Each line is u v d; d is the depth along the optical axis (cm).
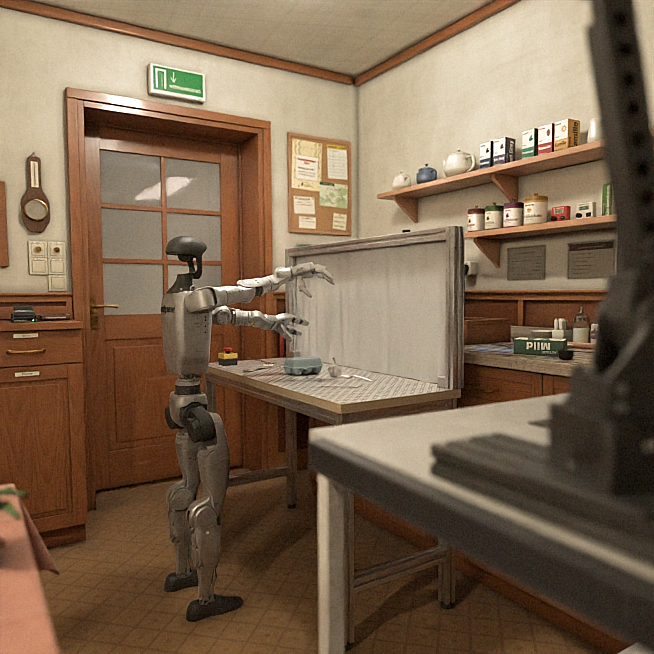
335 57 341.5
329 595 95.6
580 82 242.7
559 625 193.6
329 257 270.8
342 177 373.4
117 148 325.0
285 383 214.9
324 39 317.1
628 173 53.4
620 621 46.4
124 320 331.7
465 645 184.2
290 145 351.9
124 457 335.5
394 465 76.7
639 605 44.9
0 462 238.9
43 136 281.9
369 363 247.2
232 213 363.3
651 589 45.1
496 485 63.5
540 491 57.6
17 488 242.7
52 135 284.0
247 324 229.9
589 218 220.3
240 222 363.2
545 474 57.8
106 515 293.6
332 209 370.7
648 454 52.4
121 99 296.8
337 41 319.7
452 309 197.9
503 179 266.0
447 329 200.3
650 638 44.2
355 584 183.3
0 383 237.9
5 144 273.6
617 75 52.7
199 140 349.7
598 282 239.2
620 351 59.6
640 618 44.6
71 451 253.0
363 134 373.7
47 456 248.2
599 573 47.7
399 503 71.0
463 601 210.3
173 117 312.5
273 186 348.8
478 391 211.8
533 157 240.7
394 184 325.4
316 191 363.8
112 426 331.8
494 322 249.0
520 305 270.6
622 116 53.0
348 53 335.8
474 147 293.8
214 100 326.7
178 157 343.5
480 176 269.4
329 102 366.7
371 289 244.6
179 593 217.0
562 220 236.5
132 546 257.5
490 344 242.4
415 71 329.3
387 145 353.3
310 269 215.3
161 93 306.1
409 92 334.3
